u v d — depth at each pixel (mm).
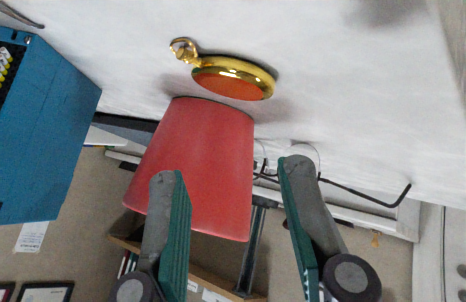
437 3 120
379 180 443
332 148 350
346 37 150
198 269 2178
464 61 176
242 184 291
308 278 115
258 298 1902
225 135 293
